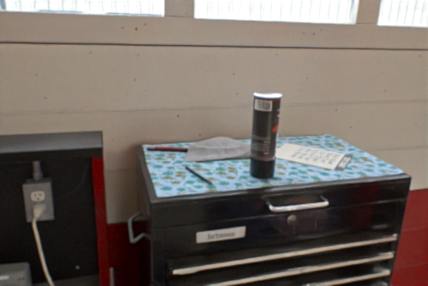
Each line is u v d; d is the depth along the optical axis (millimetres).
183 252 835
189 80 1242
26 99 1119
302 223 907
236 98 1307
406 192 971
